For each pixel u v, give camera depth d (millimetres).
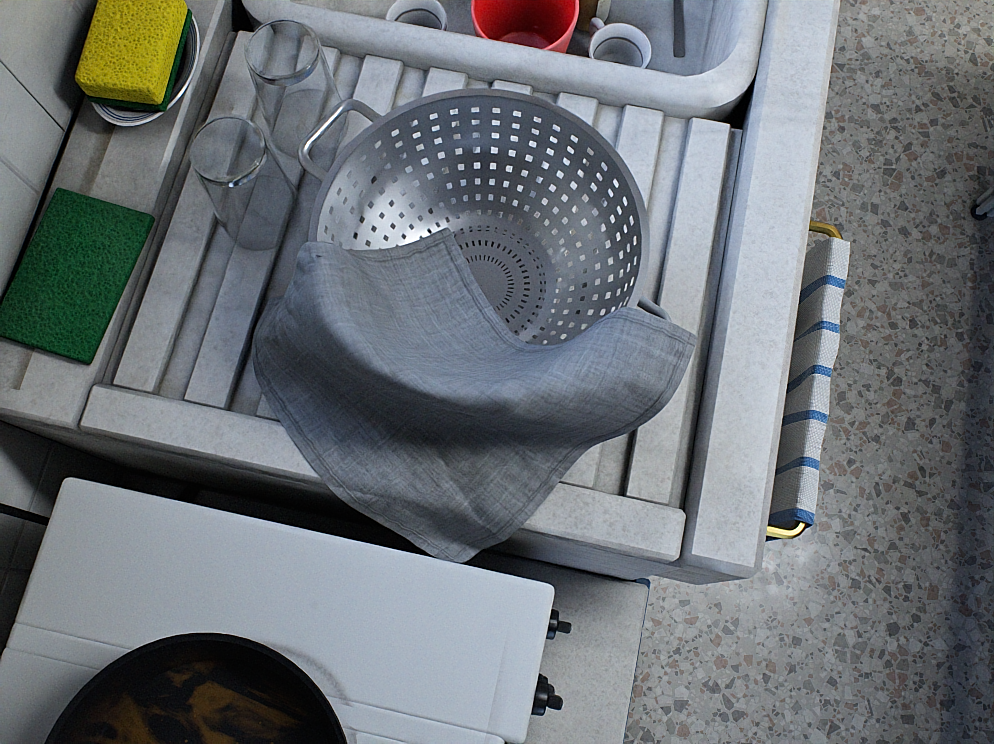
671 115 797
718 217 771
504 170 724
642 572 835
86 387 708
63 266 724
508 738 626
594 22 938
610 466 707
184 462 766
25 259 725
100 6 732
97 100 741
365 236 701
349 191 678
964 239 1685
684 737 1459
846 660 1490
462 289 723
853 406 1602
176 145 769
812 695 1475
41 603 649
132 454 805
